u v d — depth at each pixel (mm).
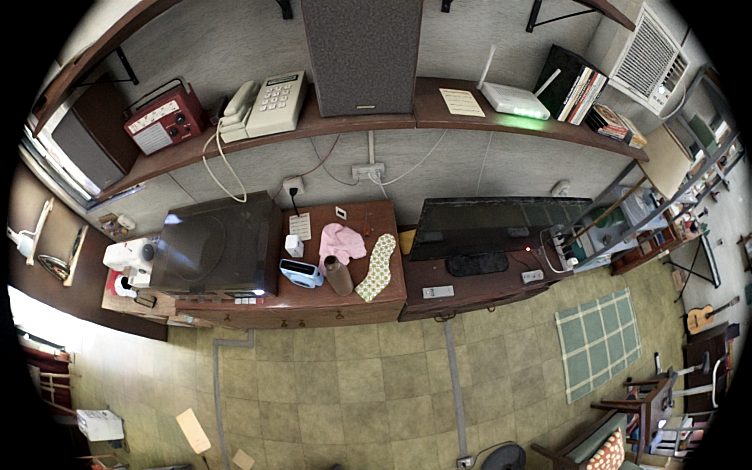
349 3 225
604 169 905
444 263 1087
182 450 938
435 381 1357
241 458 1014
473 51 462
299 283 788
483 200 645
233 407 1206
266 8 306
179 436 997
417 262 1089
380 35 280
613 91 475
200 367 1309
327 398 1299
